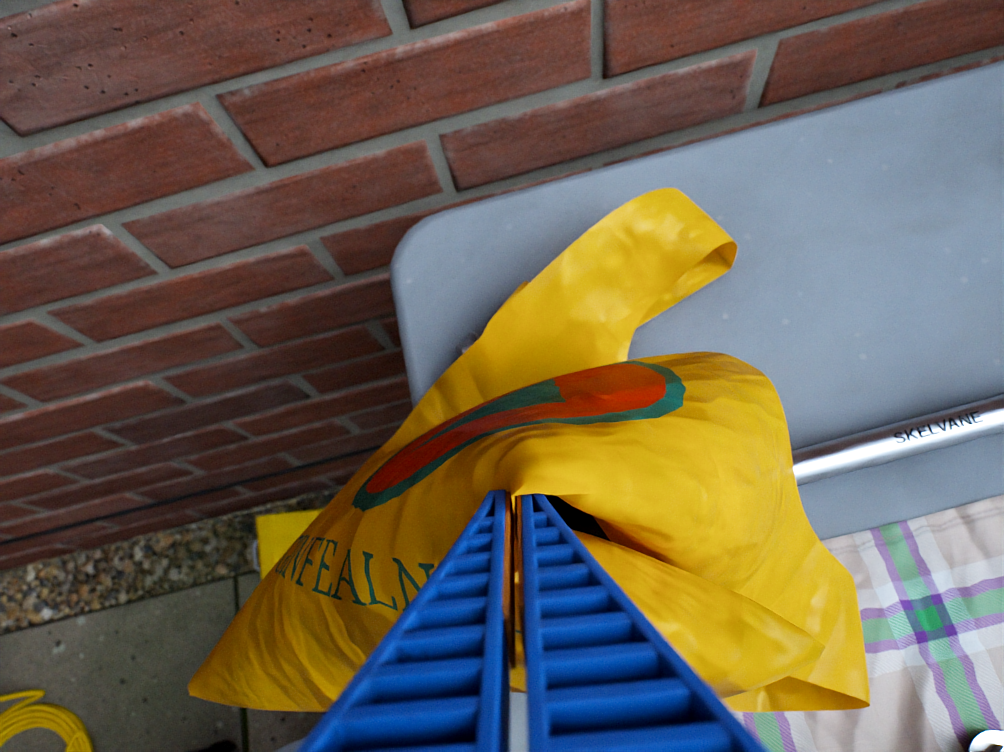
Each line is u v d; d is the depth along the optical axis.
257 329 0.622
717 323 0.380
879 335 0.365
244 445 0.882
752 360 0.370
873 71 0.486
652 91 0.455
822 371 0.363
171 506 1.048
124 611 1.122
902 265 0.378
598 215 0.416
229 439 0.852
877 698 0.304
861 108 0.419
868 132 0.412
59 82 0.352
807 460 0.325
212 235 0.492
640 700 0.084
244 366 0.685
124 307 0.549
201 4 0.332
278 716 1.030
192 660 1.078
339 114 0.414
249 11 0.340
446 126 0.446
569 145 0.487
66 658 1.106
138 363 0.635
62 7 0.319
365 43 0.375
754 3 0.404
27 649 1.120
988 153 0.396
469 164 0.482
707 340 0.378
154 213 0.461
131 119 0.387
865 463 0.324
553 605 0.110
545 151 0.487
